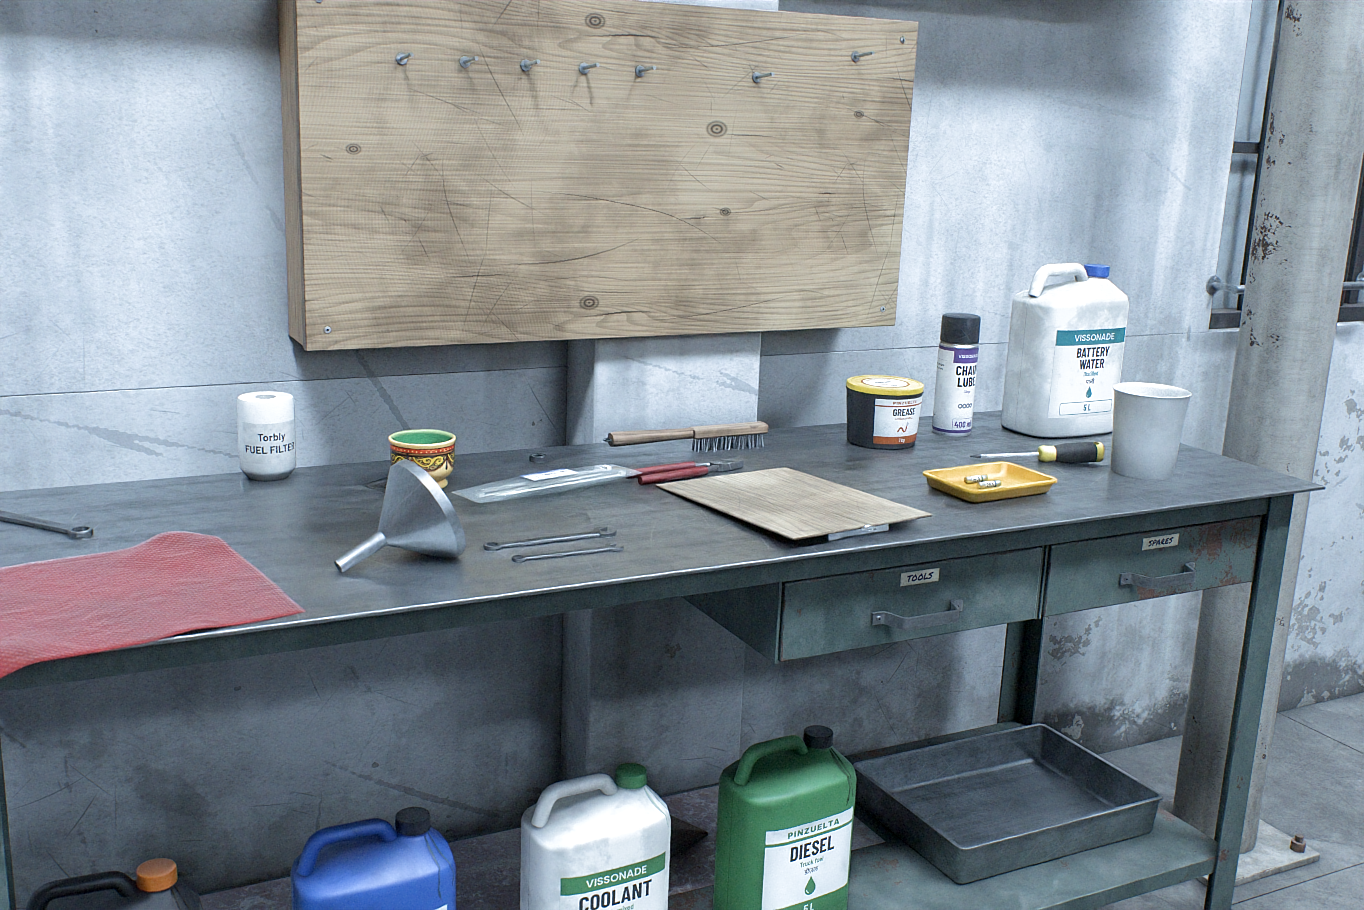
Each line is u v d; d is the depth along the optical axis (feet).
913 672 9.071
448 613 4.944
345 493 6.053
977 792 7.921
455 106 6.319
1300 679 10.983
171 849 7.032
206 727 6.965
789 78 7.074
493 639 7.592
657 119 6.793
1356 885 8.480
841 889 6.543
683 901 6.735
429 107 6.266
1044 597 6.326
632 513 5.928
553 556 5.310
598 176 6.721
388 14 6.086
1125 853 7.342
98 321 6.281
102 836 6.853
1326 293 7.810
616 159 6.743
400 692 7.411
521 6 6.349
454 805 7.727
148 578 4.906
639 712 7.676
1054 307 7.434
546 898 5.820
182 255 6.379
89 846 6.835
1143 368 9.375
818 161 7.270
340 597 4.803
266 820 7.232
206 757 7.002
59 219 6.108
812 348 8.101
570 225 6.715
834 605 5.758
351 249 6.256
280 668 7.070
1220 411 9.825
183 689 6.864
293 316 6.544
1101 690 9.946
